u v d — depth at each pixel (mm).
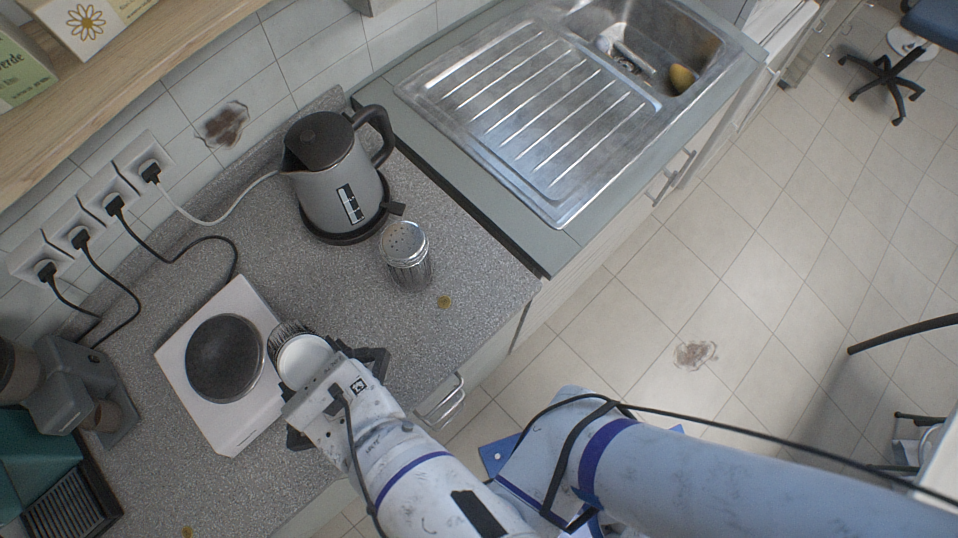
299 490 770
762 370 1723
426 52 1095
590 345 1769
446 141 1004
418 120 1023
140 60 435
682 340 1772
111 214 707
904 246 1917
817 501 236
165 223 879
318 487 773
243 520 748
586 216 944
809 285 1845
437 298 888
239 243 927
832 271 1868
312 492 770
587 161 992
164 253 921
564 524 486
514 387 1720
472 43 1103
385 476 422
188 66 698
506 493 490
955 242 1927
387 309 881
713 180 2017
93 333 860
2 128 409
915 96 2242
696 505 311
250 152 931
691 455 351
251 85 839
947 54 2409
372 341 861
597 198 958
